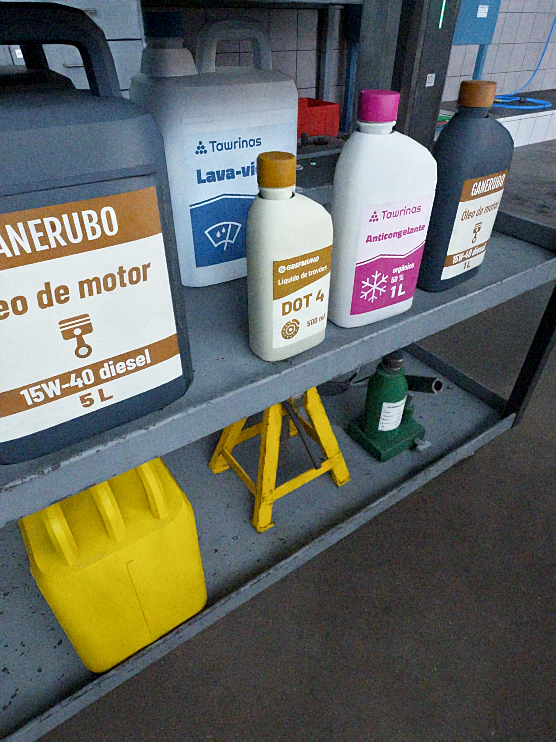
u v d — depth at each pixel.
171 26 0.505
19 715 0.545
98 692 0.551
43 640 0.610
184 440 0.417
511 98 3.901
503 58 3.877
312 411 0.722
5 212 0.291
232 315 0.597
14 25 0.288
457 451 0.835
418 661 0.718
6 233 0.296
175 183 0.561
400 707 0.670
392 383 0.785
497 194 0.612
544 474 1.012
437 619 0.768
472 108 0.531
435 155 0.567
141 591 0.512
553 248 0.769
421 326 0.549
